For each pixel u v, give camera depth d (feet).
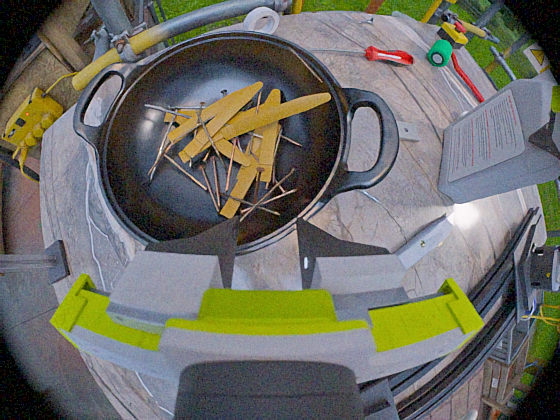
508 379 2.537
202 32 12.980
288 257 0.799
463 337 0.182
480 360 0.665
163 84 0.697
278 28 0.971
